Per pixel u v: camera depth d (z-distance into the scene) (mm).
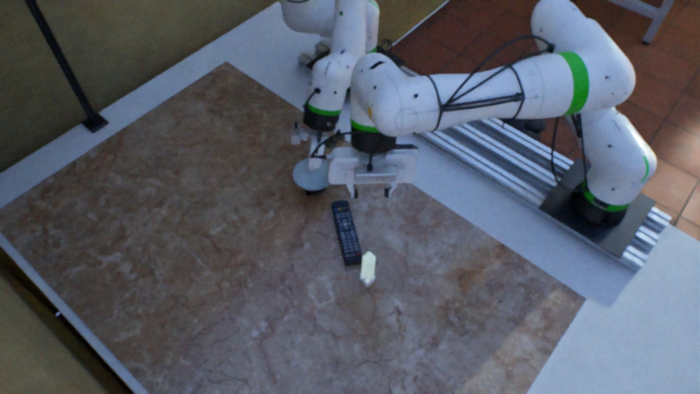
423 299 1405
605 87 1020
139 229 1510
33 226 1507
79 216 1531
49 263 1441
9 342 649
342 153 1175
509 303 1405
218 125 1750
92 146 1688
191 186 1603
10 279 1671
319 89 1416
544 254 1497
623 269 1475
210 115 1776
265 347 1320
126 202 1563
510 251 1497
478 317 1380
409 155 1178
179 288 1407
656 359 1328
